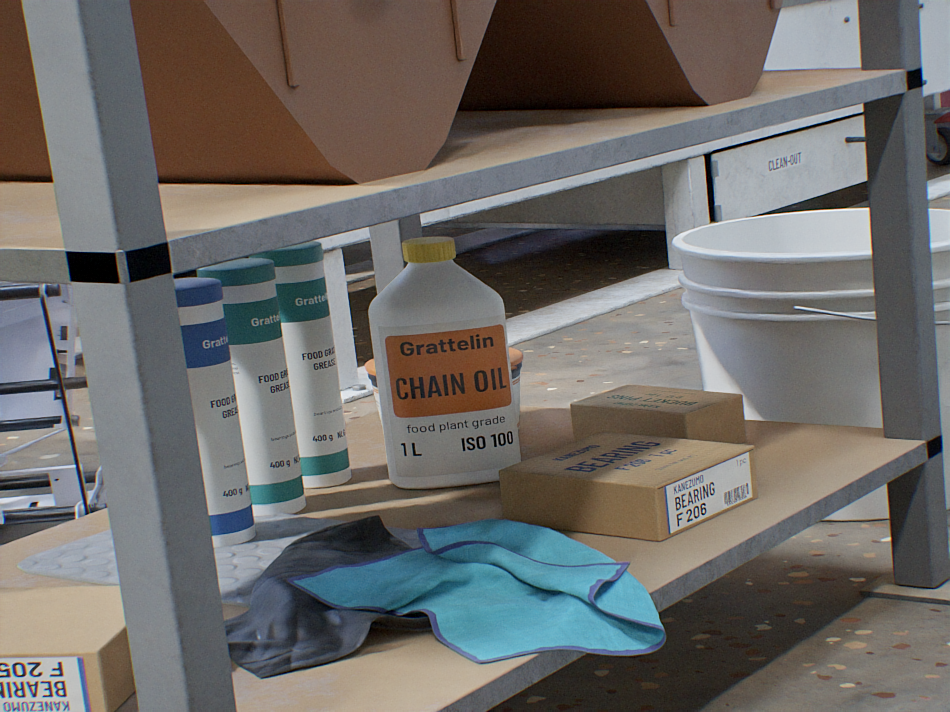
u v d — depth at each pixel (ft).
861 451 5.977
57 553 5.498
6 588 4.766
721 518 5.425
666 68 5.066
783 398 6.848
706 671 5.684
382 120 4.170
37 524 7.576
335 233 3.915
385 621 4.654
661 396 6.159
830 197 14.221
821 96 5.407
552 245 13.033
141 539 3.634
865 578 6.357
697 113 5.019
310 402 5.911
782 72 5.971
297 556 5.110
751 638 5.911
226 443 5.403
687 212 11.587
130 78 3.475
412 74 4.234
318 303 5.869
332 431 5.956
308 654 4.601
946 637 5.824
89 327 3.558
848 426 6.264
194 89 4.004
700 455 5.480
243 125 4.048
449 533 5.396
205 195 4.110
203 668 3.705
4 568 5.433
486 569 4.940
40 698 4.352
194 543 3.665
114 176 3.459
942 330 6.777
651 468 5.387
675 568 5.046
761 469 5.860
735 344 6.892
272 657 4.604
